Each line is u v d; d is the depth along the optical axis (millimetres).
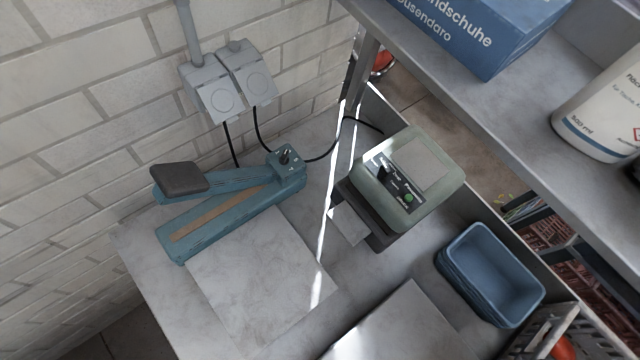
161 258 685
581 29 424
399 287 643
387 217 651
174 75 592
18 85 441
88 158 615
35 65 435
